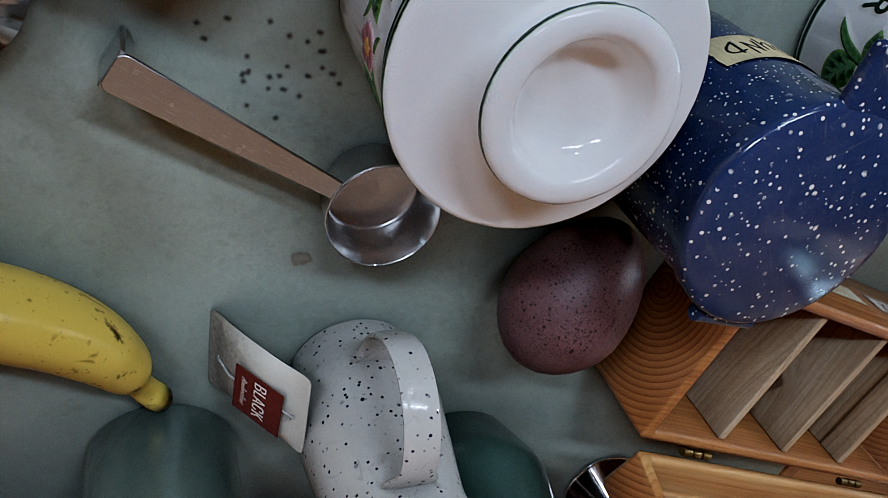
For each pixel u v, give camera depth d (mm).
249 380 334
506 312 355
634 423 404
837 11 344
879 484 896
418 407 283
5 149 281
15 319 278
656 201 286
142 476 329
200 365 361
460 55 217
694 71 246
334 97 309
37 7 259
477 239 371
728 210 261
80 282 319
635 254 349
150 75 259
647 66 218
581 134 235
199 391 369
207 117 273
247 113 302
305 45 294
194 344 353
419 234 335
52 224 302
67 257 311
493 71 205
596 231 349
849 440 481
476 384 426
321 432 328
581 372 447
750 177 256
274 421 335
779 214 269
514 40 214
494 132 211
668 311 405
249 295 348
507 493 381
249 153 285
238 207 323
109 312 312
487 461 391
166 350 350
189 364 359
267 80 297
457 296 386
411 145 229
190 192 312
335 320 371
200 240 326
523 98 222
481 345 410
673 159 278
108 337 303
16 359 285
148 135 295
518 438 421
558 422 466
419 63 215
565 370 355
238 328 356
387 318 380
